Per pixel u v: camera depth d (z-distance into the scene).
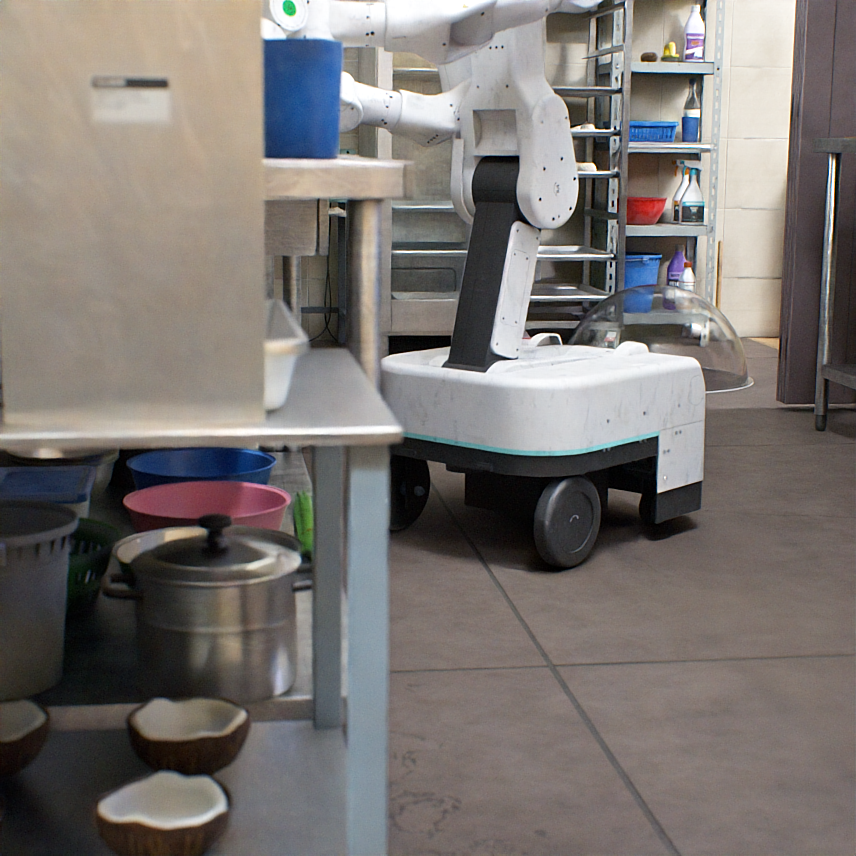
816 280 4.892
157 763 1.547
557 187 3.123
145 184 1.208
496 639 2.647
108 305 1.220
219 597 1.805
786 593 2.938
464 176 3.194
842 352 4.946
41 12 1.175
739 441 4.460
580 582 2.998
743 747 2.180
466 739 2.199
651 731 2.236
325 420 1.258
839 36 4.768
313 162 1.690
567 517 3.060
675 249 6.710
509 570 3.077
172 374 1.236
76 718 1.834
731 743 2.194
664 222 6.773
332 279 6.618
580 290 6.582
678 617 2.781
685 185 6.644
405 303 5.963
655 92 6.670
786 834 1.905
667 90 6.675
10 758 1.544
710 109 6.715
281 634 1.861
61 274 1.211
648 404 3.199
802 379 4.943
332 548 1.700
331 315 6.643
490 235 3.150
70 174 1.199
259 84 1.207
